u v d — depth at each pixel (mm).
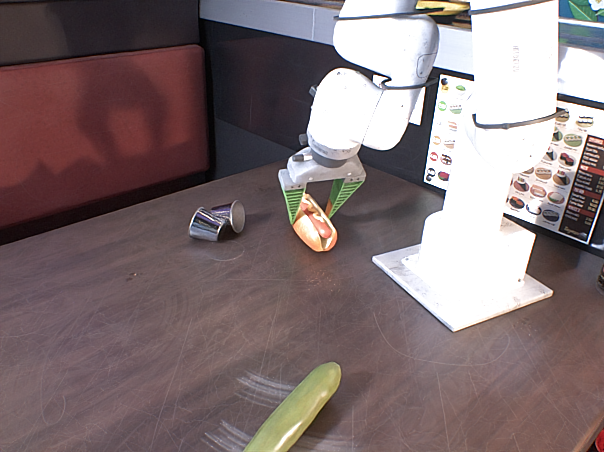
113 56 1316
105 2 1272
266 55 1335
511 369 617
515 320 699
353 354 632
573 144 831
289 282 762
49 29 1209
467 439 527
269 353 629
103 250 824
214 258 813
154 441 514
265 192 1031
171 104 1458
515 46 495
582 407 568
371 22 591
